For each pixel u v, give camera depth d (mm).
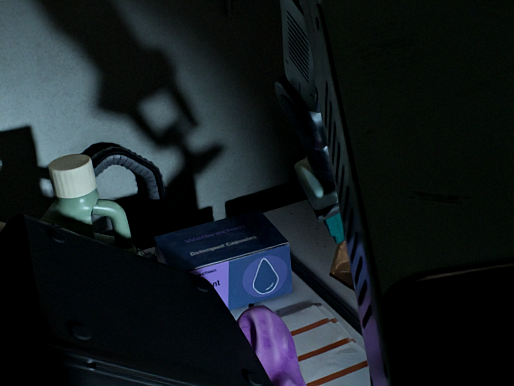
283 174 1372
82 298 599
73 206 901
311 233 1143
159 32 1144
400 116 178
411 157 174
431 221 168
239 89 1254
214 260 931
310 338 894
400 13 188
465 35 184
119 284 667
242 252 944
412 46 184
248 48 1230
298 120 561
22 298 593
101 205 933
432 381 156
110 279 666
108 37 1109
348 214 207
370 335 196
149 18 1127
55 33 1069
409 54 183
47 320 535
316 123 545
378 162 176
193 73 1200
